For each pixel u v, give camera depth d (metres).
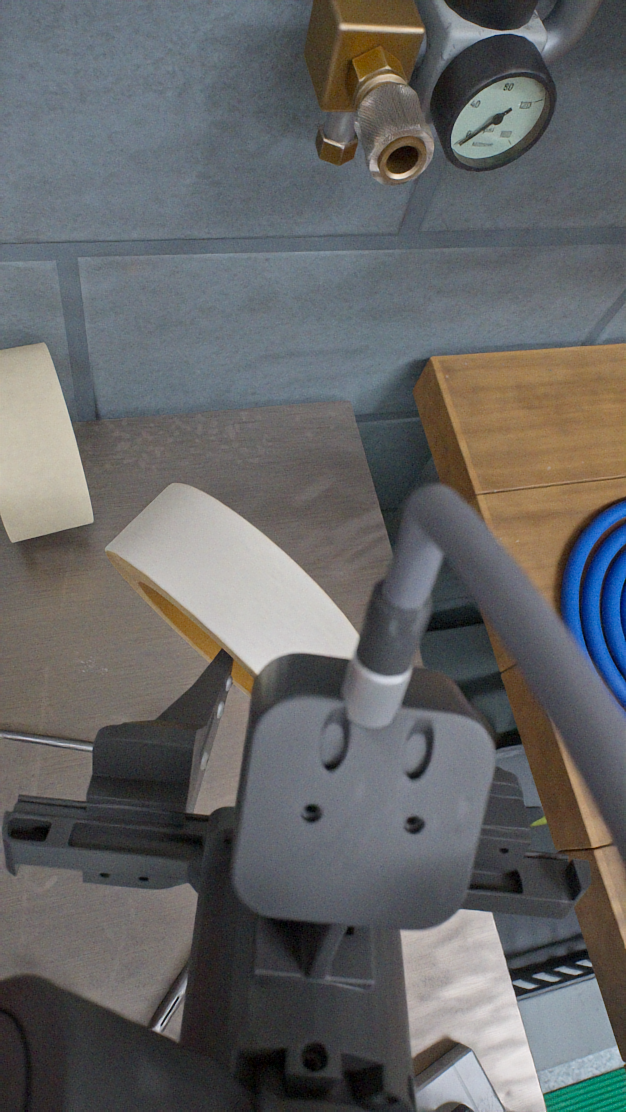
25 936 0.412
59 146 0.353
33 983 0.124
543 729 0.472
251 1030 0.164
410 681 0.154
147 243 0.420
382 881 0.146
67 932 0.416
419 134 0.261
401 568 0.118
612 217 0.480
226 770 0.465
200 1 0.308
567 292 0.543
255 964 0.171
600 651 0.476
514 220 0.463
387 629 0.124
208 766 0.464
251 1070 0.165
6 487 0.416
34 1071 0.110
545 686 0.083
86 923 0.420
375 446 0.699
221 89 0.344
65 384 0.519
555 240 0.490
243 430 0.564
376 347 0.556
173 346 0.505
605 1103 1.187
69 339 0.479
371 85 0.271
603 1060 1.216
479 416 0.546
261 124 0.365
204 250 0.434
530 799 1.173
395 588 0.120
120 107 0.342
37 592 0.488
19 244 0.402
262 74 0.342
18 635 0.475
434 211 0.442
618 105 0.400
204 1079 0.127
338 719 0.140
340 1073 0.158
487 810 0.221
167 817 0.222
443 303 0.525
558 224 0.475
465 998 0.439
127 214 0.397
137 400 0.553
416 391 0.591
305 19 0.323
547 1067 1.036
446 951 0.447
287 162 0.388
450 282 0.505
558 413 0.560
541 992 0.960
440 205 0.439
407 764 0.144
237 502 0.539
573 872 0.225
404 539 0.116
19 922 0.414
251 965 0.175
